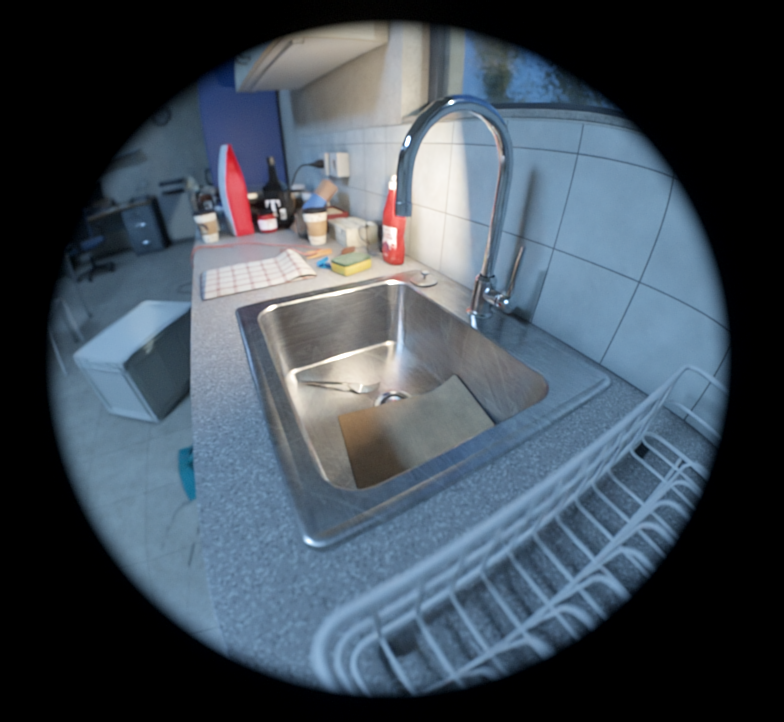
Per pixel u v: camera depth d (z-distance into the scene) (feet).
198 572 3.072
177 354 5.254
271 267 2.620
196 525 3.530
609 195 1.229
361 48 2.286
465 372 1.990
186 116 12.164
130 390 4.471
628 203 1.167
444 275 2.520
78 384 5.601
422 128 1.105
